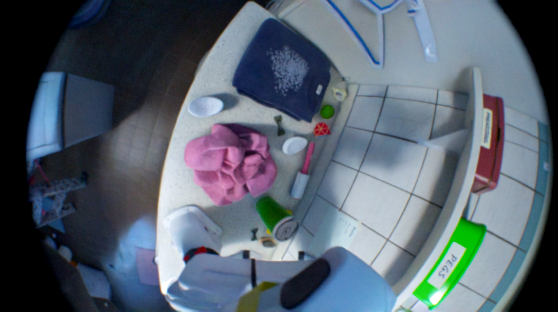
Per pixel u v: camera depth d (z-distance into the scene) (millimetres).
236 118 414
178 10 591
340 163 586
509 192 110
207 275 114
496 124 104
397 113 441
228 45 323
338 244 489
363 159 514
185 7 609
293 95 437
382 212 412
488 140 121
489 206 159
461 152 232
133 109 714
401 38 246
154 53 657
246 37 338
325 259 70
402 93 433
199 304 81
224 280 113
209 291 90
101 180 639
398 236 349
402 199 375
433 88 332
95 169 586
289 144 513
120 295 728
